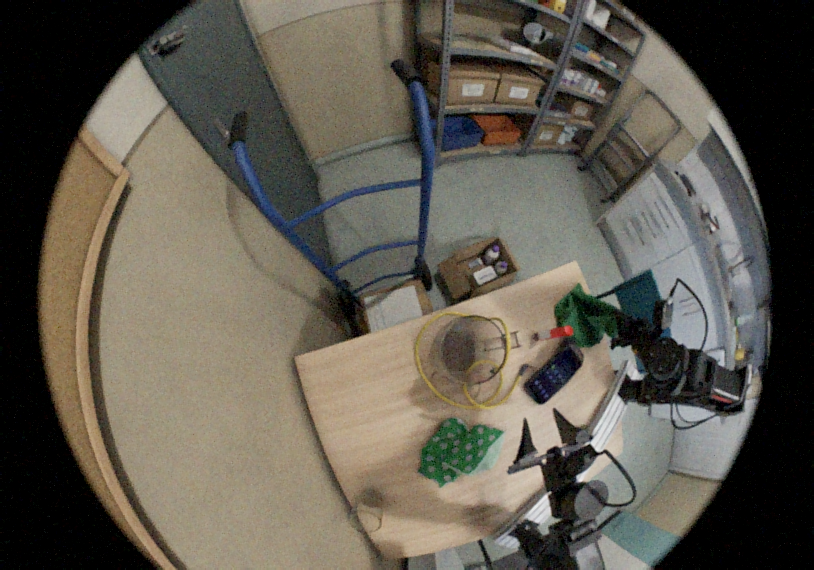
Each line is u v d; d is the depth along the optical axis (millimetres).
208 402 207
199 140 247
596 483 157
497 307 507
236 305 350
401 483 412
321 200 1480
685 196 448
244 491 178
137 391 100
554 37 498
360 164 1556
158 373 141
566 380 422
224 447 195
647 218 839
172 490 77
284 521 202
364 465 426
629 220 1008
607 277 1270
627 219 1023
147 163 128
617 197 1381
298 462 338
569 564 90
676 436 769
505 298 511
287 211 760
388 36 690
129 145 77
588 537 111
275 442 308
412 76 245
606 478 874
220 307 302
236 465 196
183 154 211
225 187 363
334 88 979
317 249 1071
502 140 1407
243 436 242
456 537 356
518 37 670
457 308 509
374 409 460
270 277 520
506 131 1469
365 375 480
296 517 232
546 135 1366
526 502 373
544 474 248
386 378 477
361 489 408
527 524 318
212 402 214
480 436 415
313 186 1355
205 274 278
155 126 117
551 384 429
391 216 1419
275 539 157
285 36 484
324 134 1316
